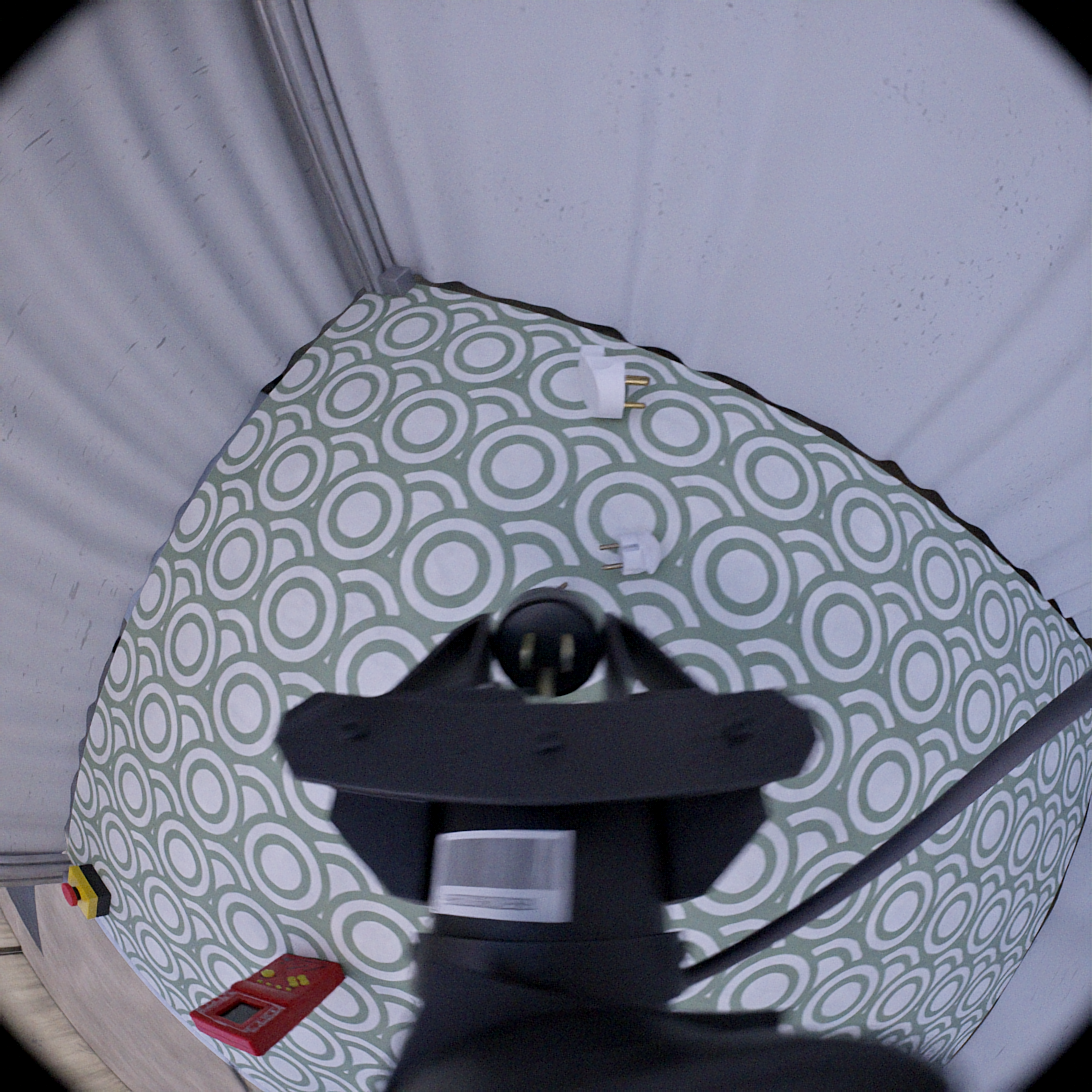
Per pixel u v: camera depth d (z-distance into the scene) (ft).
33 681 0.862
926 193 0.520
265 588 1.382
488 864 0.234
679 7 0.394
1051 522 0.908
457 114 0.953
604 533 1.376
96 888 0.810
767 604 1.264
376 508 1.458
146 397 1.155
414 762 0.235
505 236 1.458
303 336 1.768
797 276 1.026
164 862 0.994
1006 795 0.875
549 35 0.600
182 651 1.313
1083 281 0.297
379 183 1.383
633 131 0.856
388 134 1.091
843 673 1.165
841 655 1.186
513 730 0.254
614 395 1.352
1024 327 0.588
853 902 0.876
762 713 0.254
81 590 1.114
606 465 1.459
